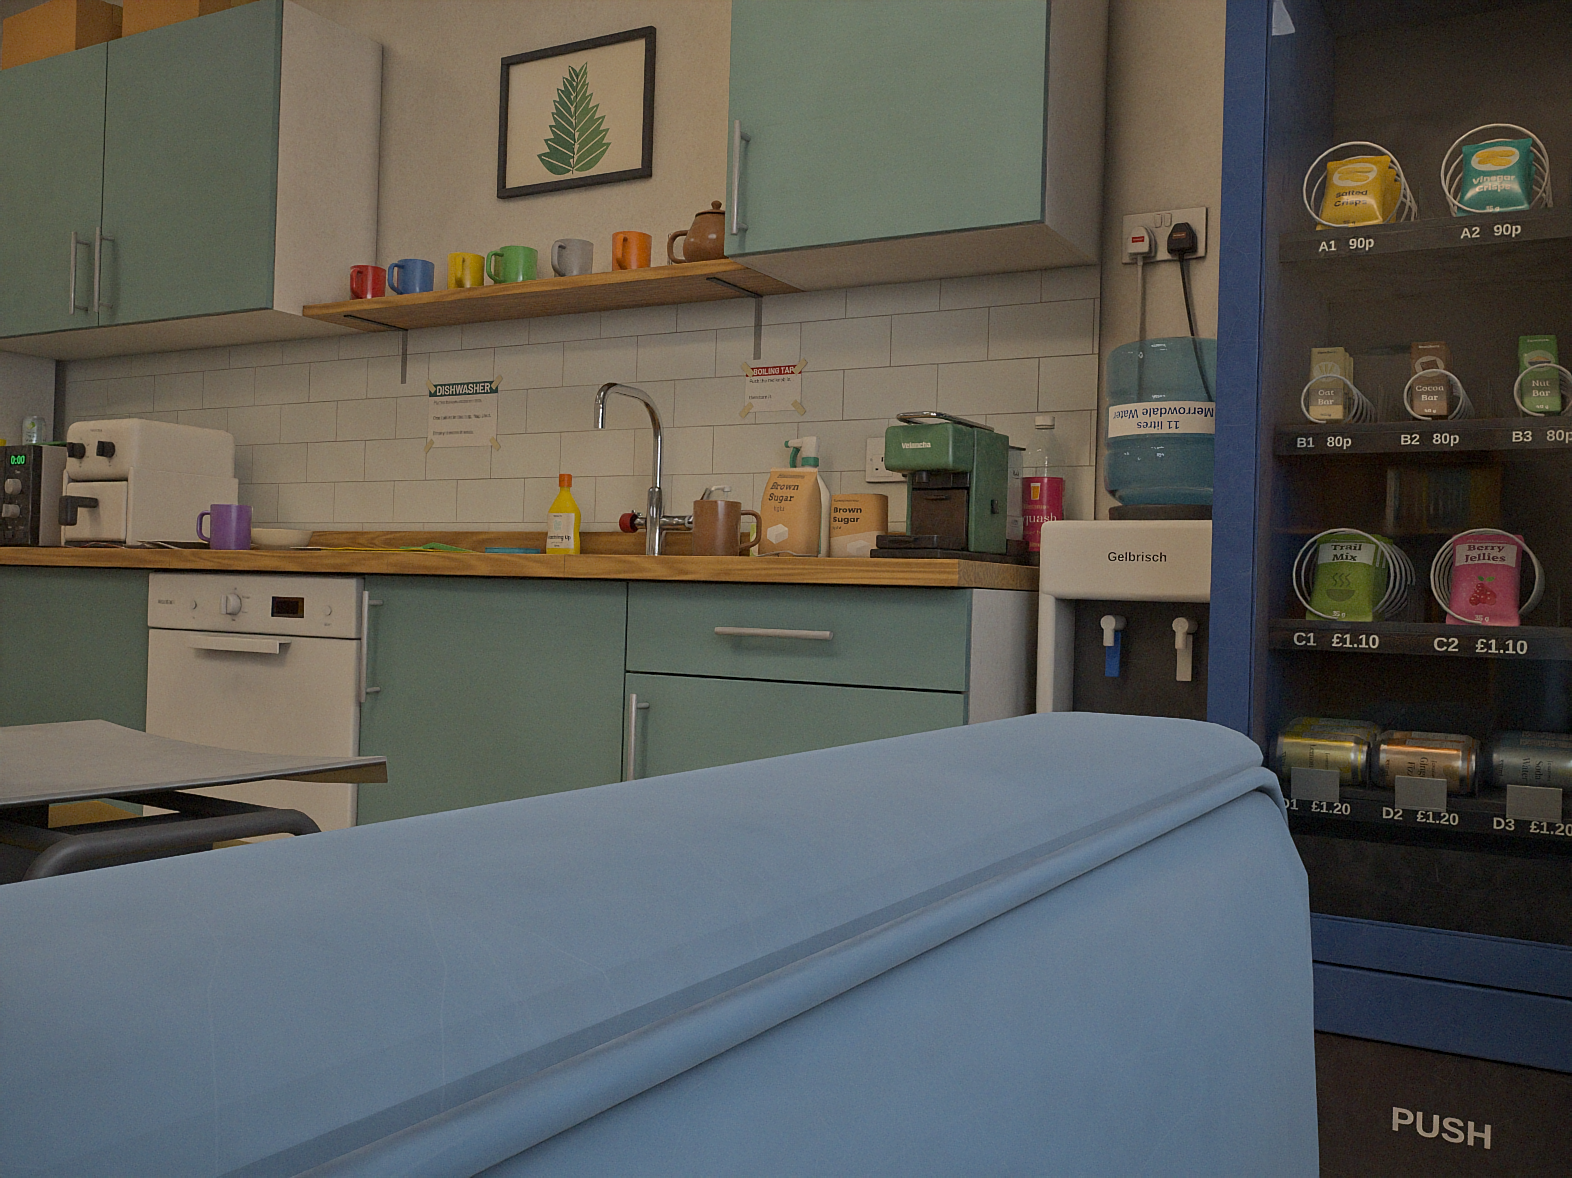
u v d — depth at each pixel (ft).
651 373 9.838
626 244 9.361
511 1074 0.397
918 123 7.734
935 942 0.622
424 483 10.878
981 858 0.702
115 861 3.442
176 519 10.932
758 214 8.232
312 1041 0.349
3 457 11.447
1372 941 5.438
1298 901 1.170
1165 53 8.122
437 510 10.805
